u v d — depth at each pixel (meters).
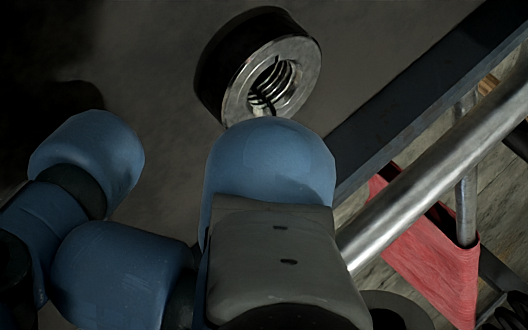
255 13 0.220
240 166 0.128
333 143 0.289
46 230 0.142
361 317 0.083
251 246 0.099
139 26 0.190
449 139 0.371
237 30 0.215
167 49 0.202
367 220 0.350
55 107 0.184
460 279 0.773
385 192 0.360
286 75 0.233
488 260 1.035
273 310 0.075
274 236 0.104
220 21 0.211
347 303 0.083
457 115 0.519
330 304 0.082
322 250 0.103
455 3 0.300
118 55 0.190
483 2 0.317
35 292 0.135
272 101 0.232
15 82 0.170
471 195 0.615
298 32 0.219
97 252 0.137
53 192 0.152
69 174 0.160
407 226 0.357
